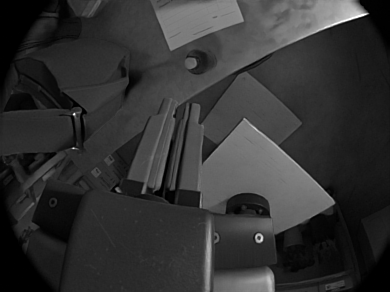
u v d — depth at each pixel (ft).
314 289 2.223
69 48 0.611
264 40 0.725
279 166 1.417
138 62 0.962
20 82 0.520
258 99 3.468
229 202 1.755
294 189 1.517
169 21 0.773
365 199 4.043
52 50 0.561
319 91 2.980
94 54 0.673
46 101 0.595
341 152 3.532
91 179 4.718
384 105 2.441
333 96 2.917
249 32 0.723
